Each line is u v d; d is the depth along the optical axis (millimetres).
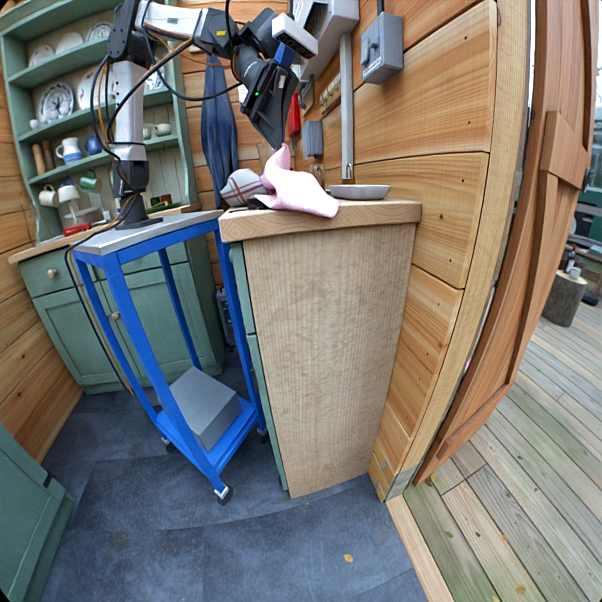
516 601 317
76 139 793
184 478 757
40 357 819
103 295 889
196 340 1128
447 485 670
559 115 203
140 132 397
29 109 659
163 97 863
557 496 498
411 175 364
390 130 395
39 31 514
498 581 378
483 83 192
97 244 309
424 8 224
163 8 261
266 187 352
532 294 396
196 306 1046
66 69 659
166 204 950
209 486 739
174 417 460
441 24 212
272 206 294
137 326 363
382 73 333
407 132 350
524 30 159
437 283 347
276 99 301
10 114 559
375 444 675
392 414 549
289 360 425
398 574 473
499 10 147
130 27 263
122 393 1129
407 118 340
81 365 992
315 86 738
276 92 294
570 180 302
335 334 428
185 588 447
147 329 1028
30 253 679
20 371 681
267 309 369
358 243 362
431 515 597
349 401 530
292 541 586
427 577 449
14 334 676
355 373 491
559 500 484
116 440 866
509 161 236
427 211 344
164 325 1046
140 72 337
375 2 314
